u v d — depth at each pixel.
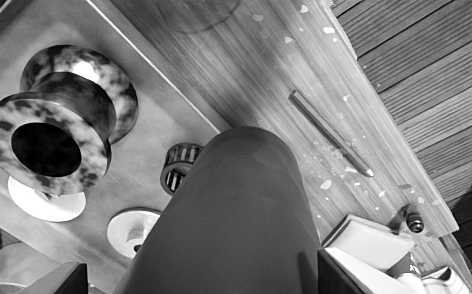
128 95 0.416
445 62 1.262
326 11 0.417
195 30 0.393
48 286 0.088
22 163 0.370
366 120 0.447
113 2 0.379
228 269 0.107
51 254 0.531
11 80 0.425
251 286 0.102
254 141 0.226
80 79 0.385
